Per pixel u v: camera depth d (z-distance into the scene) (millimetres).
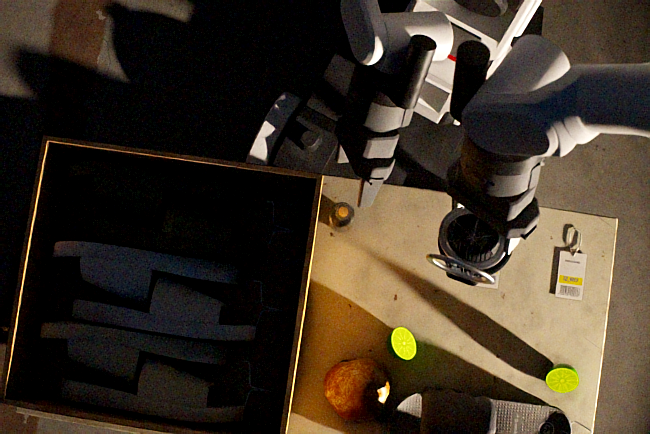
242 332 1422
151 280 1502
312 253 1384
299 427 1498
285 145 2108
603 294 1539
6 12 2342
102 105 2321
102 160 1502
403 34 1198
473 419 1431
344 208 1440
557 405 1515
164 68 2337
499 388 1515
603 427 2266
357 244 1536
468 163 1039
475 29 1450
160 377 1404
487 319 1528
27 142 2304
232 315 1508
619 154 2349
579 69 886
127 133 2314
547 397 1516
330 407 1503
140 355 1487
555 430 1486
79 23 2344
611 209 2331
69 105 2318
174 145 2315
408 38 1201
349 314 1522
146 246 1431
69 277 1506
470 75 964
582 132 893
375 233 1539
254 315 1509
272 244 1523
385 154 1325
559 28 2384
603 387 2278
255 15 2361
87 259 1402
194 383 1410
